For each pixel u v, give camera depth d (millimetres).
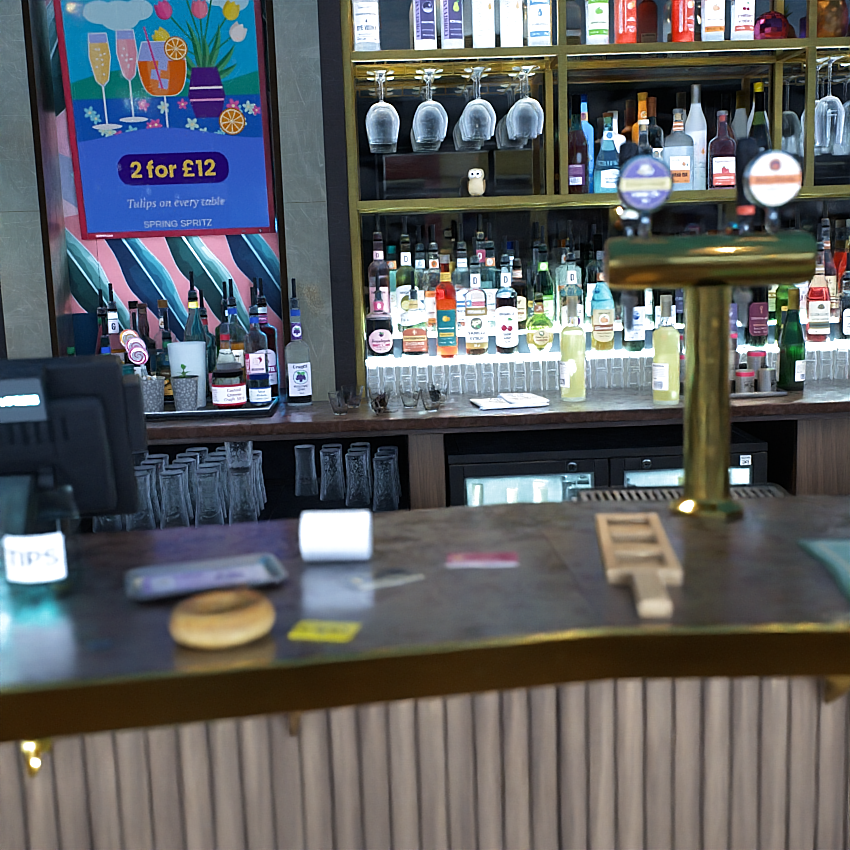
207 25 3436
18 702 992
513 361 3541
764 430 3382
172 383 3193
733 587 1207
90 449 1751
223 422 3068
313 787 1354
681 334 3332
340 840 1373
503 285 3535
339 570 1323
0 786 1285
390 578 1278
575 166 3519
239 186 3582
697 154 3601
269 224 3614
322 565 1347
